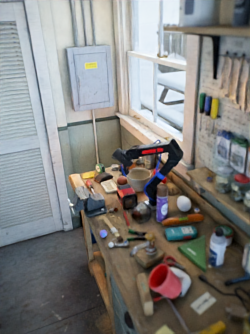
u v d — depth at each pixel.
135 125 2.385
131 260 1.375
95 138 2.773
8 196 2.651
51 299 2.273
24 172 2.602
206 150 1.537
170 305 1.154
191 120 1.618
